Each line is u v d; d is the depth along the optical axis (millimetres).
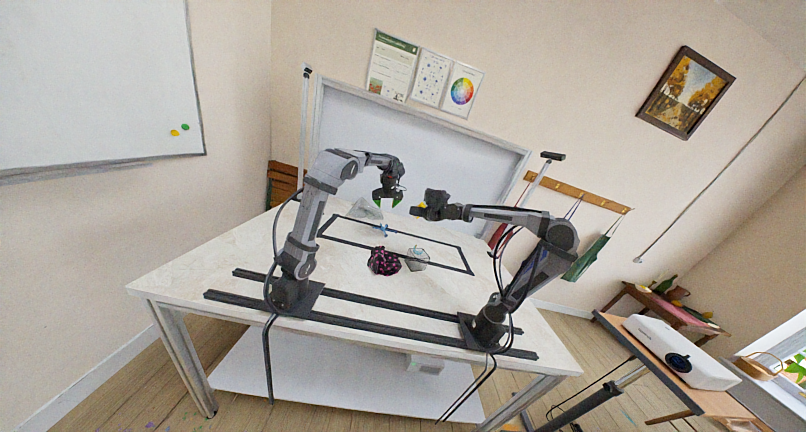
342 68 1252
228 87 1006
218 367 793
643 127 1405
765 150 1464
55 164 523
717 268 1867
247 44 1037
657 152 1486
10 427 537
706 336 1756
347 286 627
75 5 475
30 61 435
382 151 1159
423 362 987
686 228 1808
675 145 1460
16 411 547
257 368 833
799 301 1399
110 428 678
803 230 1454
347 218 1066
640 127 1405
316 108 1019
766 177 1568
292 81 1283
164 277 466
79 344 679
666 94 1293
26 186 489
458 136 1122
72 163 555
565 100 1332
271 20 1137
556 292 2194
